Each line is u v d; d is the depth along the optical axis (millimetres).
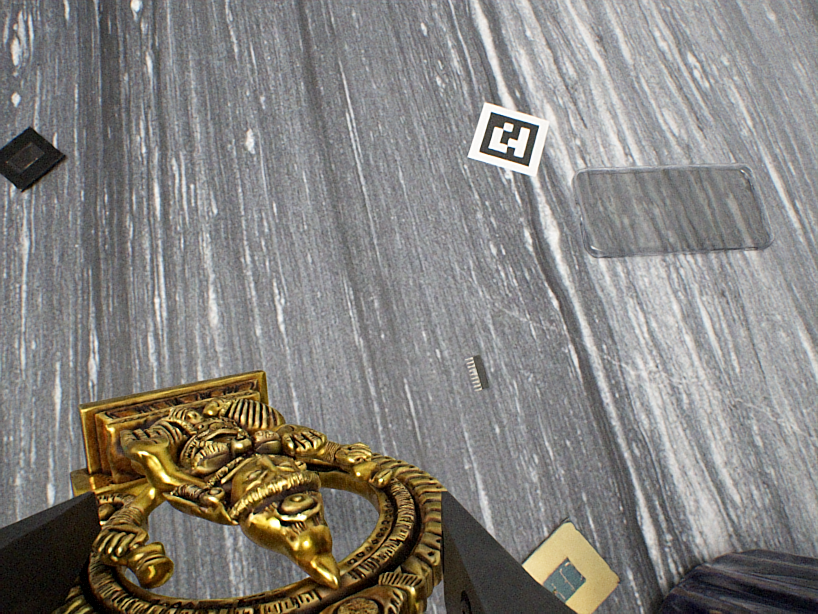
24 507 299
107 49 400
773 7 456
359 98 399
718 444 334
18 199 358
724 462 331
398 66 411
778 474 330
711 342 355
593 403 338
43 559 101
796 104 423
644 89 418
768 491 327
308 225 364
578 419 334
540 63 420
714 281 370
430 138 392
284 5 423
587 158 395
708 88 423
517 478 321
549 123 402
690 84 423
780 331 361
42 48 398
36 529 100
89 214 358
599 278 365
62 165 368
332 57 410
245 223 362
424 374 337
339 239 363
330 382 332
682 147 403
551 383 340
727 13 450
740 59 435
